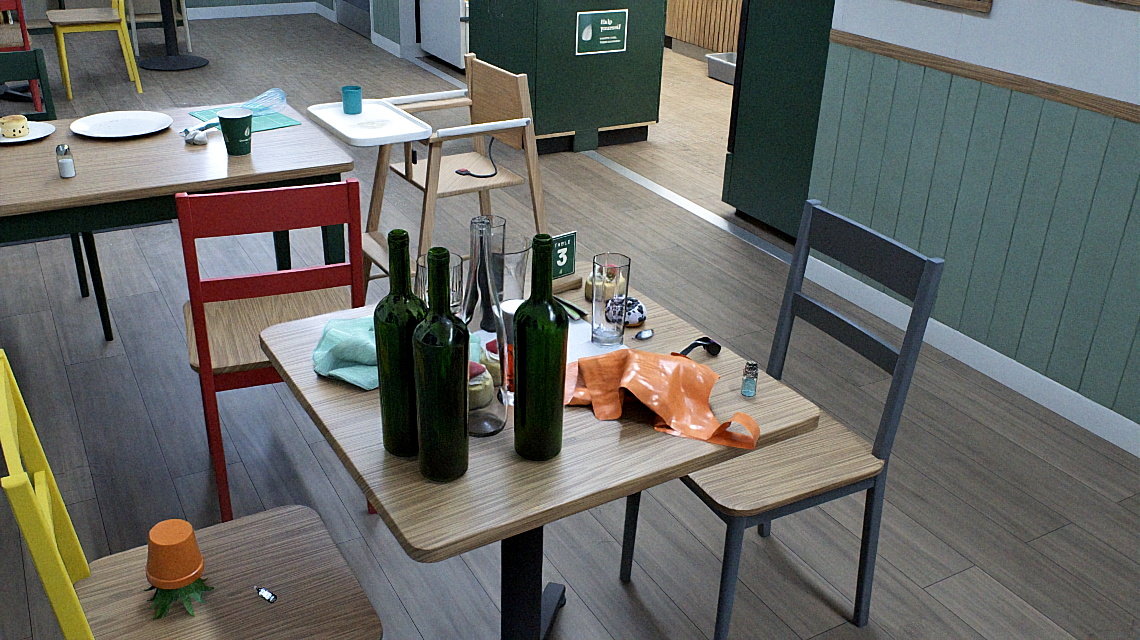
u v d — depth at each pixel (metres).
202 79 6.579
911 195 3.417
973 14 3.076
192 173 2.537
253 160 2.647
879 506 2.065
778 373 2.274
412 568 2.349
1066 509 2.636
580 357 1.724
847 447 2.037
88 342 3.293
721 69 6.954
